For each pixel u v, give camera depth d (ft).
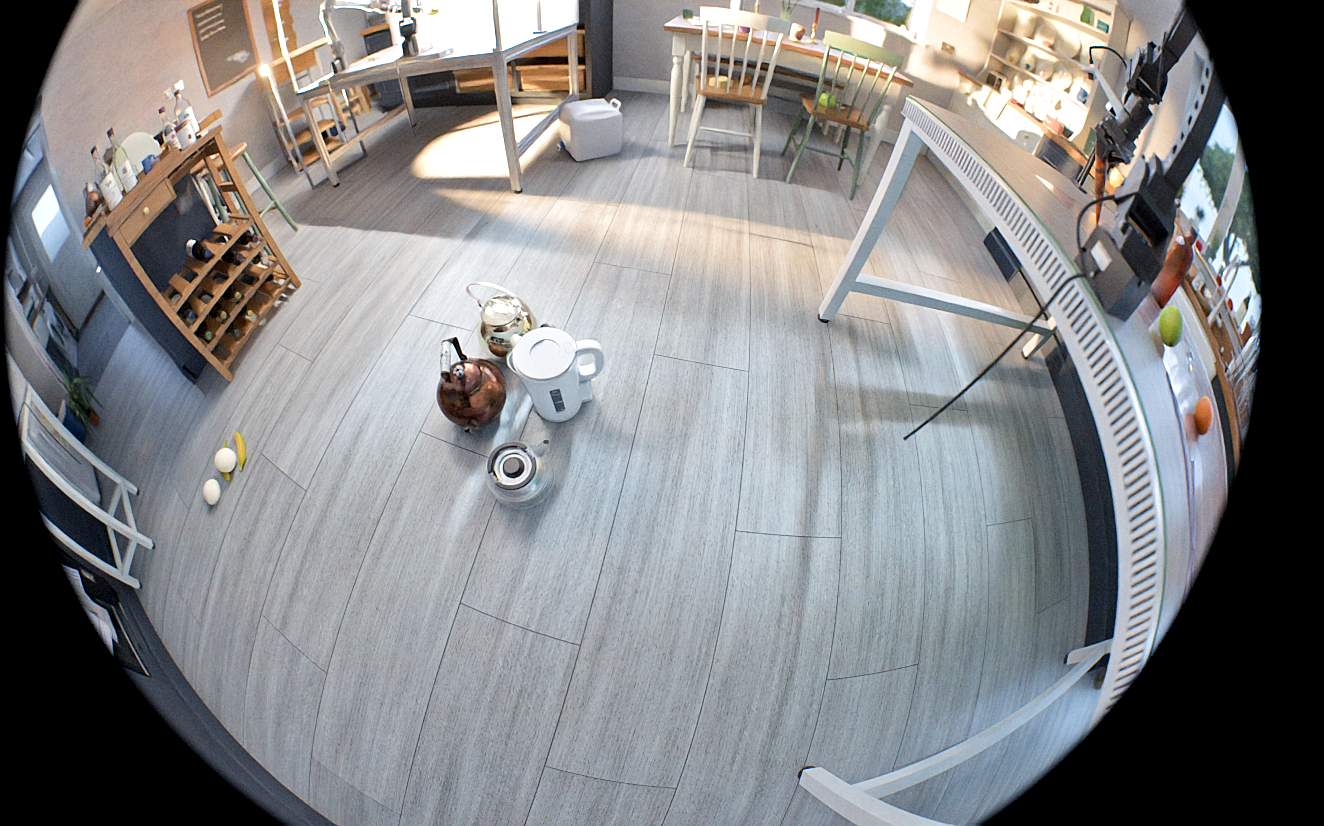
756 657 1.893
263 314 3.706
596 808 0.907
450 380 2.671
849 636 1.892
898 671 1.536
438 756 1.076
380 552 2.281
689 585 2.345
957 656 1.425
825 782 0.761
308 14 6.329
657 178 6.236
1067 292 0.808
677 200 5.776
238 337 3.618
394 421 3.152
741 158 6.965
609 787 1.086
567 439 3.182
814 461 3.025
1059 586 1.379
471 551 2.435
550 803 0.909
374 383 3.415
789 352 3.864
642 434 3.239
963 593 1.871
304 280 4.449
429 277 4.514
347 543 2.260
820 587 2.239
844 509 2.687
